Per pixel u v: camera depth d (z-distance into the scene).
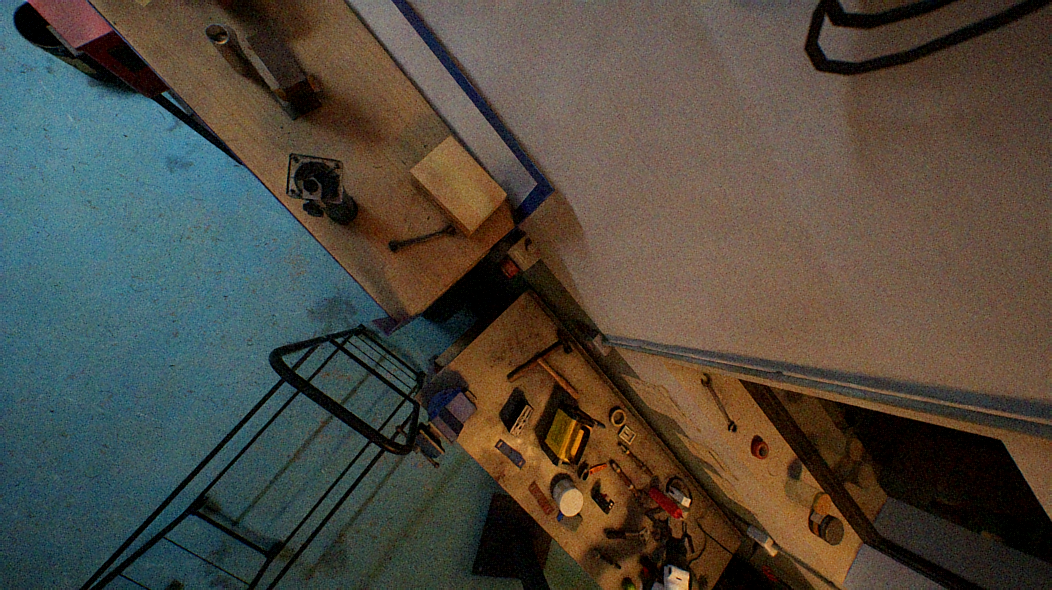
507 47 0.544
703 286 0.591
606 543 1.492
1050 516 0.404
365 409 2.019
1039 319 0.288
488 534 2.182
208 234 1.837
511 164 0.814
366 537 1.984
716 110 0.368
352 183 0.807
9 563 1.546
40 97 1.664
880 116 0.275
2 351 1.577
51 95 1.677
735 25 0.304
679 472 1.626
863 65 0.235
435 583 2.082
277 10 0.780
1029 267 0.270
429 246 0.853
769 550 1.369
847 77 0.273
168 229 1.786
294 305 1.939
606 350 1.197
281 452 1.882
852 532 1.153
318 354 1.962
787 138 0.336
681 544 1.324
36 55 1.668
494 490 2.221
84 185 1.695
